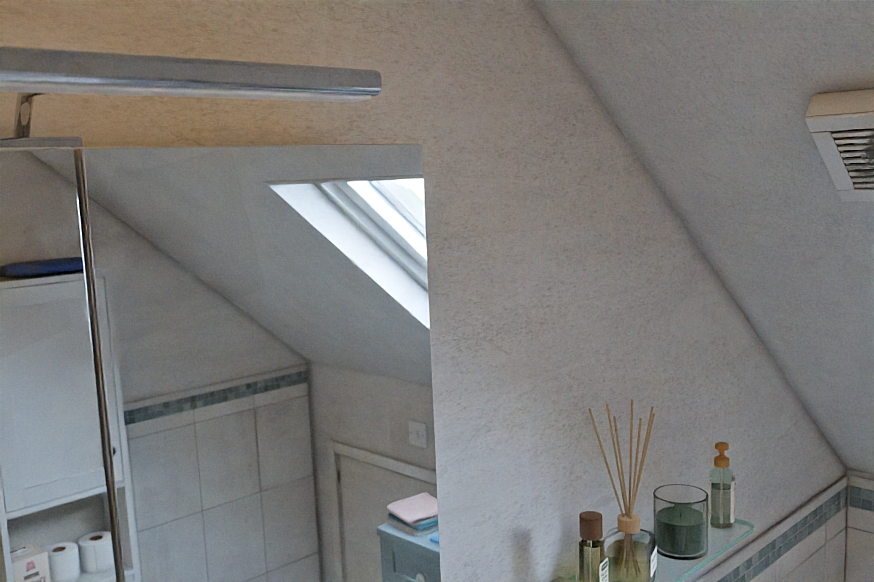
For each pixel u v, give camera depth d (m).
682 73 1.095
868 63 0.949
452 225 1.024
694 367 1.453
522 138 1.102
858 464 1.930
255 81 0.581
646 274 1.329
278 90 0.598
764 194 1.236
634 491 1.177
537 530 1.180
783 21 0.951
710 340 1.486
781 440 1.722
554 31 1.133
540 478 1.177
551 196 1.152
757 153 1.165
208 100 0.790
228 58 0.802
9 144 0.624
